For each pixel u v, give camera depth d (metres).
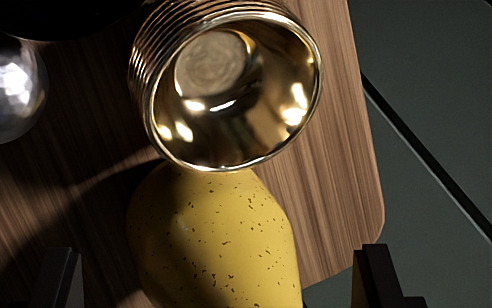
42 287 0.219
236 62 0.414
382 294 0.216
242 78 0.419
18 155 0.431
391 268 0.226
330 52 0.456
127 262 0.484
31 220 0.452
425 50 0.728
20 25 0.352
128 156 0.450
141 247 0.425
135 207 0.439
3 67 0.366
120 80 0.428
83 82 0.423
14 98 0.369
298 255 0.518
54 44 0.409
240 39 0.408
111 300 0.493
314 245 0.518
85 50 0.415
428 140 0.661
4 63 0.367
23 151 0.431
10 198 0.442
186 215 0.415
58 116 0.427
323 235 0.517
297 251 0.517
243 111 0.420
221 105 0.420
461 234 0.598
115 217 0.467
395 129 0.677
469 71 0.701
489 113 0.666
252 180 0.438
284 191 0.492
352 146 0.490
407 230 0.610
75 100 0.426
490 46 0.715
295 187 0.493
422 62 0.719
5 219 0.447
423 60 0.720
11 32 0.352
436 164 0.645
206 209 0.415
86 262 0.475
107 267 0.481
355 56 0.464
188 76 0.410
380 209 0.520
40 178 0.441
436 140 0.659
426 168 0.643
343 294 0.585
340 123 0.480
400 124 0.680
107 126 0.438
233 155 0.412
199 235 0.409
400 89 0.703
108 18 0.361
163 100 0.402
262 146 0.413
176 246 0.411
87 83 0.423
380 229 0.530
